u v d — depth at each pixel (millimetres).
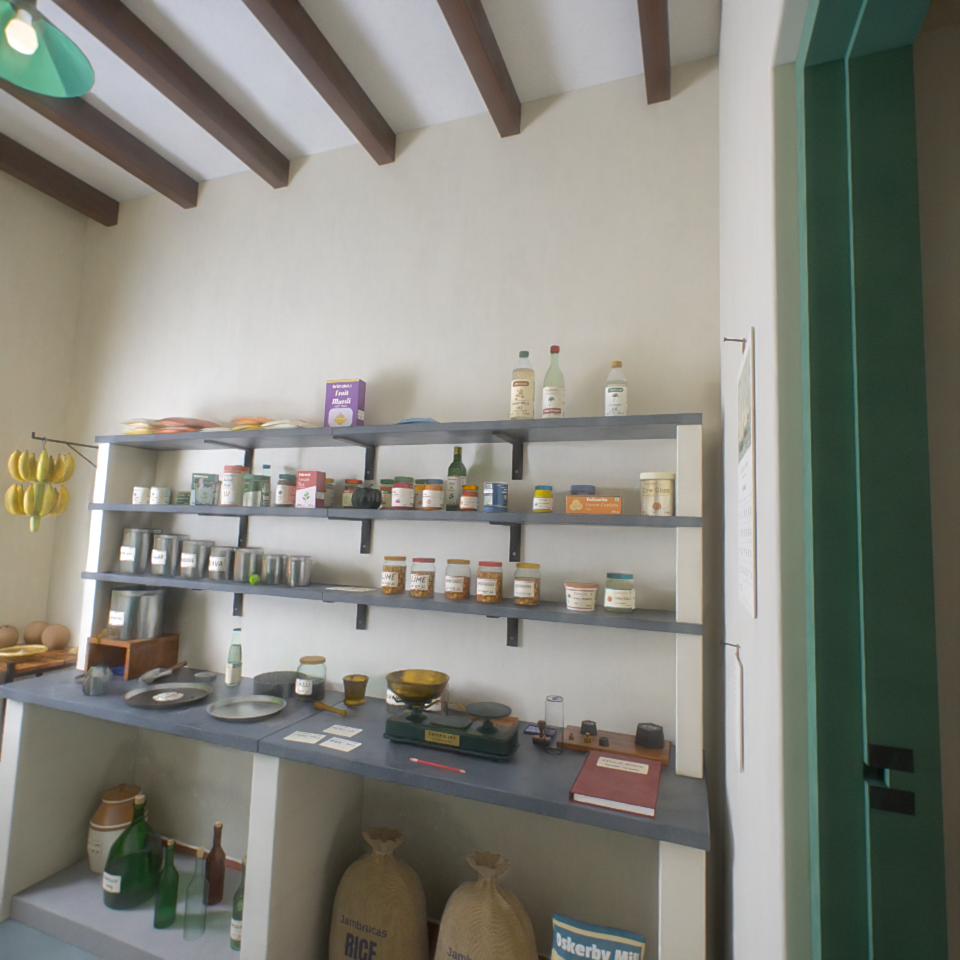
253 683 2172
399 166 2410
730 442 1389
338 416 2239
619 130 2079
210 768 2445
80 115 2283
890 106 605
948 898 570
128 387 2863
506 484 1929
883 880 541
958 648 587
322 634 2313
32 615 2852
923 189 640
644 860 1805
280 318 2558
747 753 970
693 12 1824
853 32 603
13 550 2771
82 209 2881
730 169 1395
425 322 2288
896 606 559
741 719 1042
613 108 2096
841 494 595
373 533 2276
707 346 1894
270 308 2584
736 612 1204
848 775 569
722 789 1730
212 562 2313
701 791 1475
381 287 2381
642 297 1987
